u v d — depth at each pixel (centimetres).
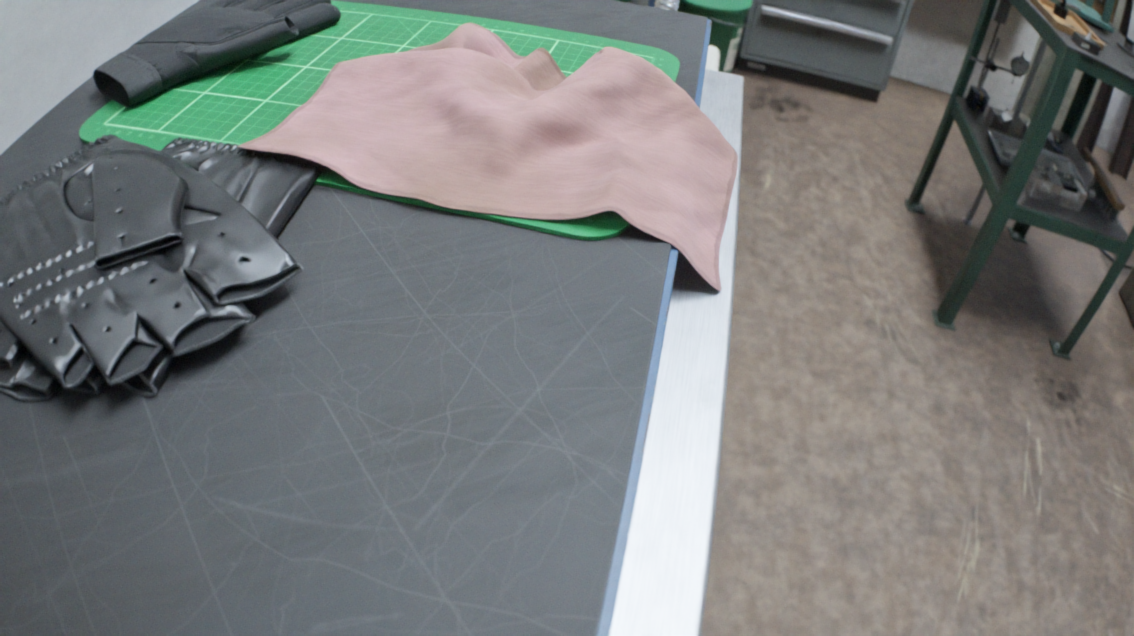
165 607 20.2
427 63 41.4
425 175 36.1
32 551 20.5
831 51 265.8
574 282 32.5
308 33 48.8
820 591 128.0
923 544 136.0
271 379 27.1
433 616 21.2
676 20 56.2
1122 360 181.3
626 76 40.9
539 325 30.4
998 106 295.4
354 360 28.2
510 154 37.0
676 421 31.1
